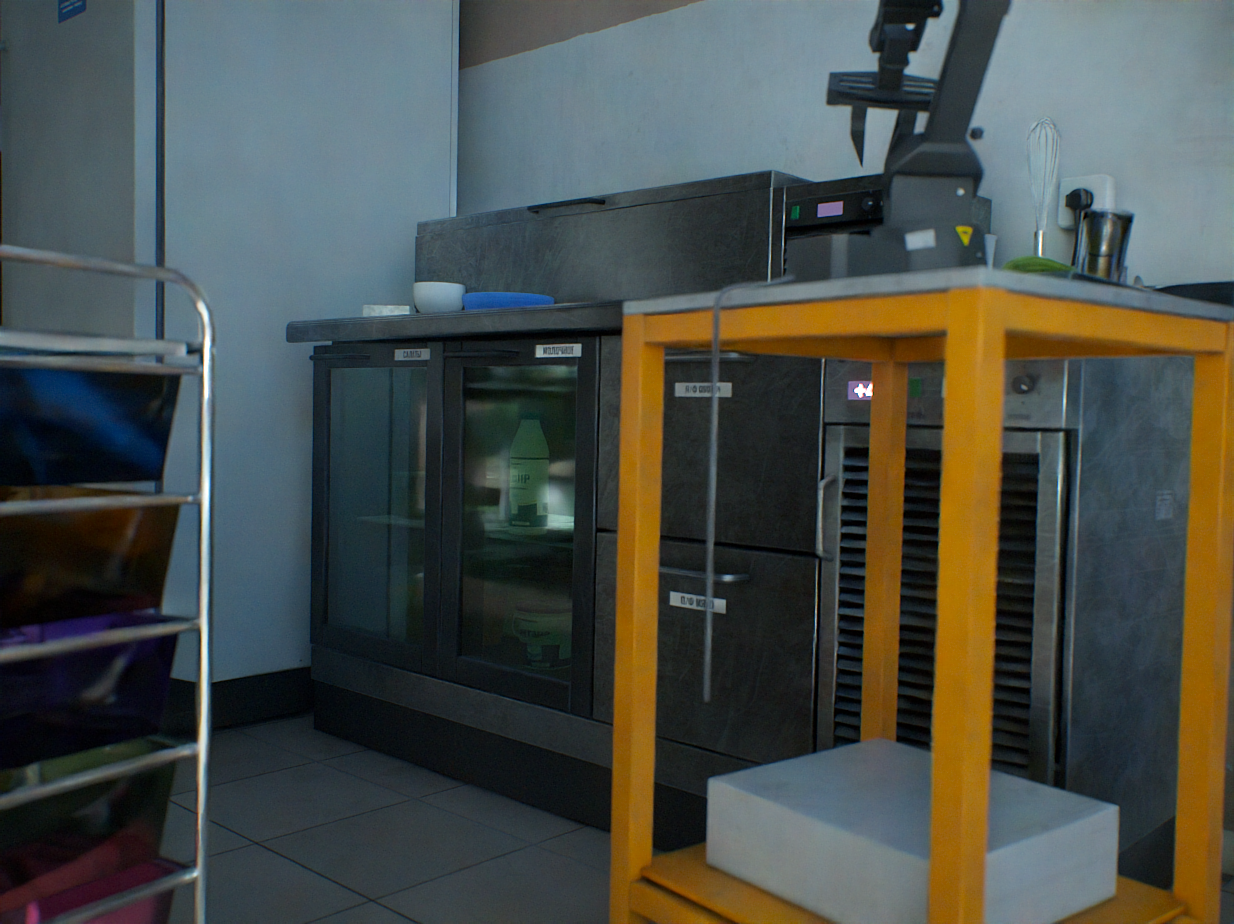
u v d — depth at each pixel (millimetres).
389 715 2510
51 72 2743
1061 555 1527
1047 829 1225
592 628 2087
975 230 1264
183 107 2546
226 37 2611
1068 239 2145
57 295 2744
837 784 1356
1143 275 2058
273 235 2716
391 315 2394
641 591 1340
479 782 2315
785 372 1798
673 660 1958
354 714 2597
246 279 2671
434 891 1821
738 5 2636
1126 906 1286
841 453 1734
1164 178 2033
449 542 2348
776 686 1818
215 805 2190
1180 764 1302
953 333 1003
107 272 1139
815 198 2081
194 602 2615
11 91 2902
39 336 1102
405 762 2479
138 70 2472
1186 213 2010
